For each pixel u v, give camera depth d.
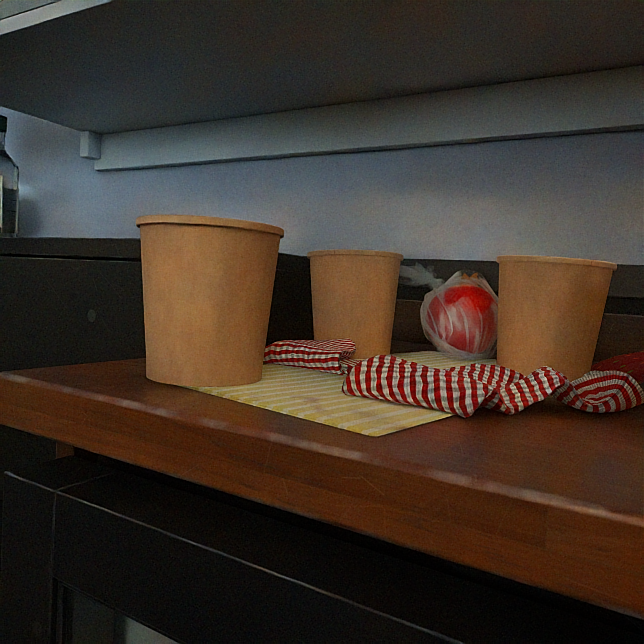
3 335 0.726
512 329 0.477
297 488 0.248
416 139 0.783
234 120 0.946
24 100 0.928
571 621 0.214
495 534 0.205
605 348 0.668
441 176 0.786
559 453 0.251
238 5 0.568
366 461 0.231
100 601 0.300
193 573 0.261
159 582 0.272
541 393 0.342
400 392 0.322
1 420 0.364
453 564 0.263
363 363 0.342
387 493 0.226
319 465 0.242
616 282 0.673
